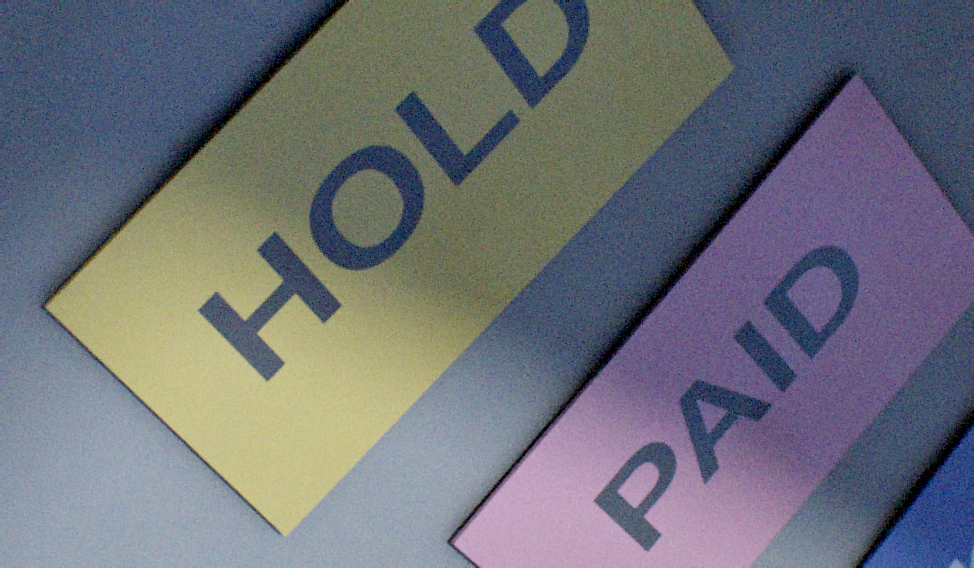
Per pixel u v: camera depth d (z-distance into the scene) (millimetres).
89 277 310
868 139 380
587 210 353
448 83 329
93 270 310
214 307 323
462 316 348
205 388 327
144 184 311
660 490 387
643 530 388
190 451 333
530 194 346
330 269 331
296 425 339
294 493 344
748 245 375
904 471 424
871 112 378
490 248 346
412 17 321
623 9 341
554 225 351
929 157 394
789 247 380
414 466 358
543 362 364
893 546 427
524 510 371
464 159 336
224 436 333
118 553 334
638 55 346
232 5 308
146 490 332
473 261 345
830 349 396
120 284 313
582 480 376
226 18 308
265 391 333
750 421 392
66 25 296
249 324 327
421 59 325
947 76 388
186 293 319
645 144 354
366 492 355
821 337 393
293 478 343
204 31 307
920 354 409
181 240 315
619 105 348
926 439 423
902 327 404
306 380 337
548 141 343
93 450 324
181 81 308
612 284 365
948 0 381
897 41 378
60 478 323
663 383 377
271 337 330
